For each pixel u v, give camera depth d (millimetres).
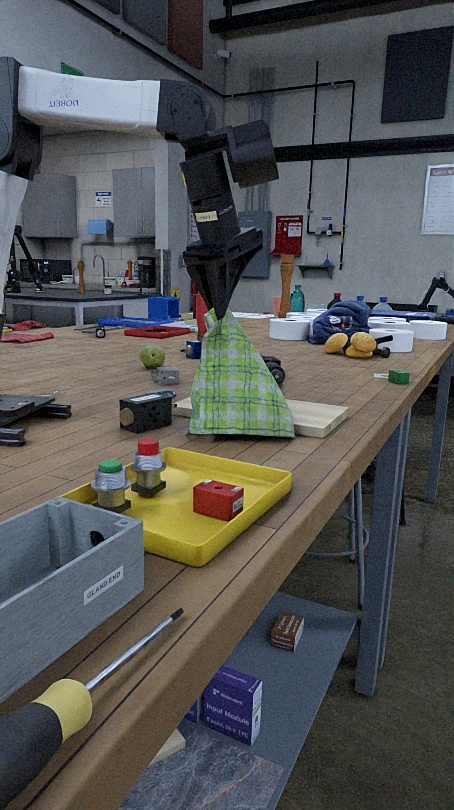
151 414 836
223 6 6049
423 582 2116
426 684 1590
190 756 1085
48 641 337
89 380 1192
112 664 325
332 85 5676
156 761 1069
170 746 1087
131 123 696
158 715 326
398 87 5476
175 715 347
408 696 1544
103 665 343
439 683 1595
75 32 4181
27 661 324
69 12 4103
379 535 1429
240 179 704
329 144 5833
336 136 5872
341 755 1350
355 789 1262
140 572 415
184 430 843
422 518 2669
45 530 437
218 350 782
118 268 6537
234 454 739
